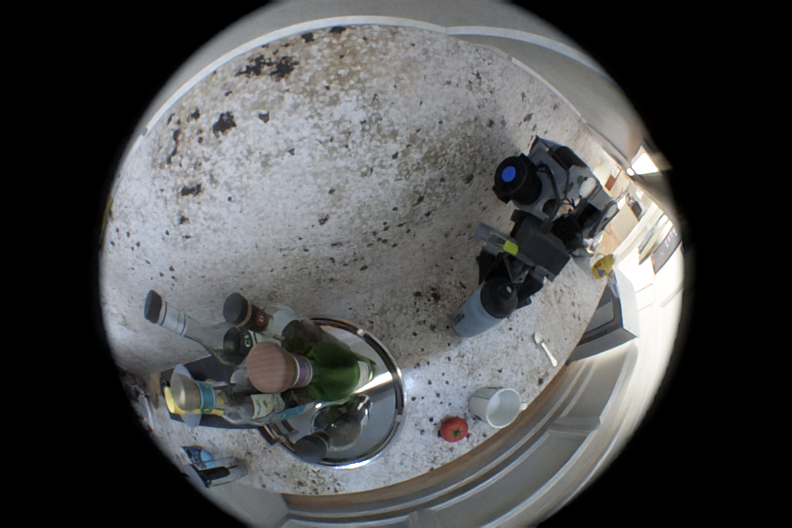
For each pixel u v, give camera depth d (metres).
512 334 0.386
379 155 0.181
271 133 0.108
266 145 0.115
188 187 0.087
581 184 0.129
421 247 0.387
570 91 0.070
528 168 0.158
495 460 0.625
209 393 0.084
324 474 0.215
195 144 0.064
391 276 0.436
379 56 0.083
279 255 0.231
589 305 0.398
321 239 0.247
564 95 0.110
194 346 0.271
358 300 0.443
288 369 0.093
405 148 0.185
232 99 0.059
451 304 0.434
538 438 0.560
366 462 0.229
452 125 0.174
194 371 0.292
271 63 0.052
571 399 0.643
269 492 0.353
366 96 0.118
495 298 0.246
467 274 0.475
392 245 0.336
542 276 0.227
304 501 0.457
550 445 0.417
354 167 0.181
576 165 0.125
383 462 0.246
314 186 0.178
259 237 0.190
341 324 0.394
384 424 0.295
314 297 0.361
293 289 0.307
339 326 0.399
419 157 0.203
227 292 0.224
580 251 0.490
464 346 0.381
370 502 0.548
